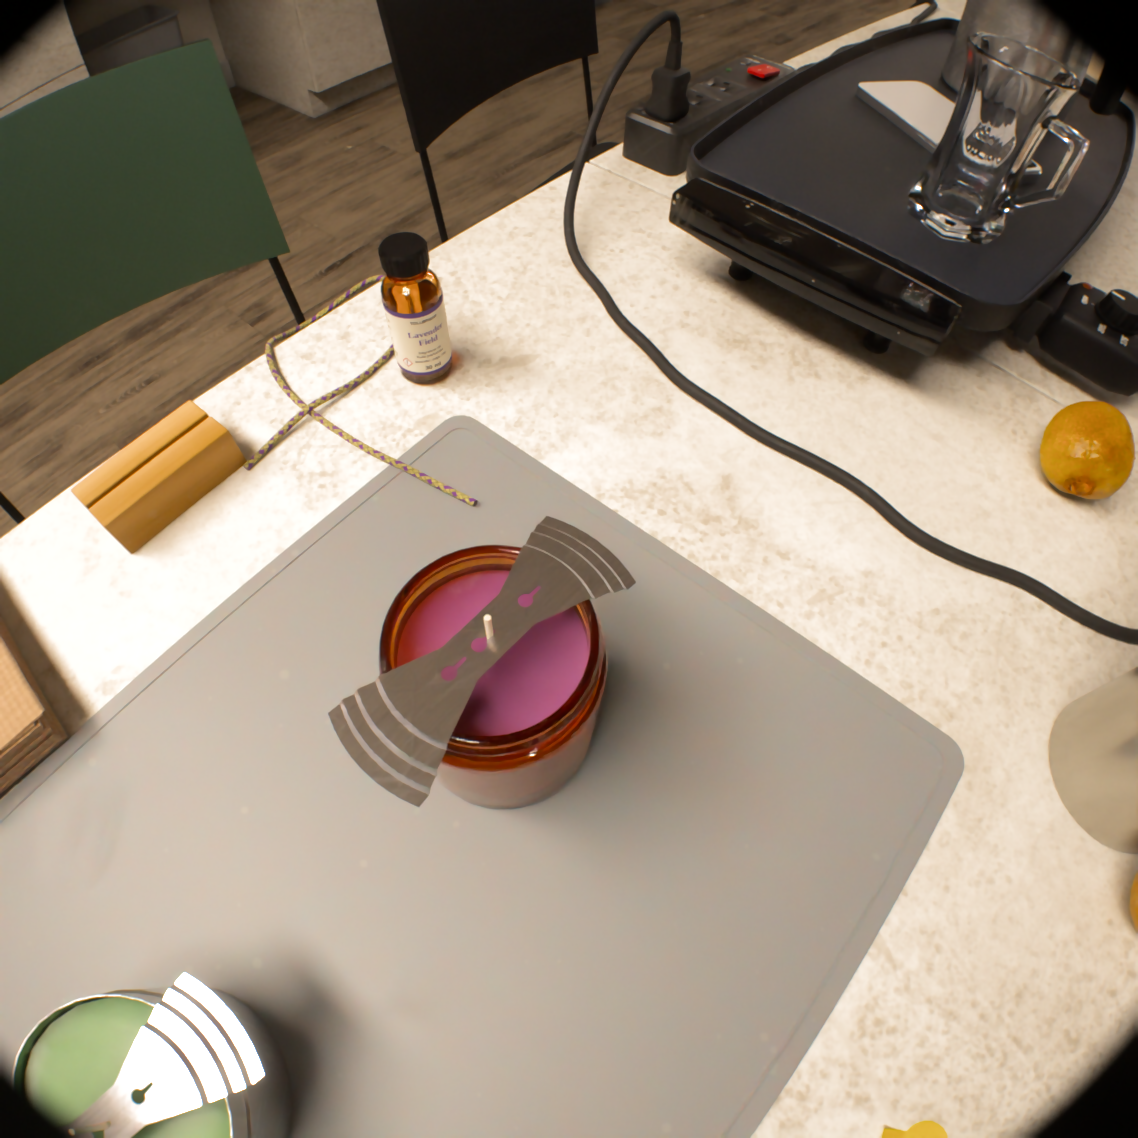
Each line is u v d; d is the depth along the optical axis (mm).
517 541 313
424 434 349
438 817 249
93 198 555
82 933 223
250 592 299
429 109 781
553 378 371
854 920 230
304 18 1728
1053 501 330
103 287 610
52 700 272
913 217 374
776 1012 215
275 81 2025
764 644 287
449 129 1968
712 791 255
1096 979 214
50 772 254
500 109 2040
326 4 1745
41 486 1253
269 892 234
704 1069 206
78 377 1412
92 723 266
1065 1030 206
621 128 1973
